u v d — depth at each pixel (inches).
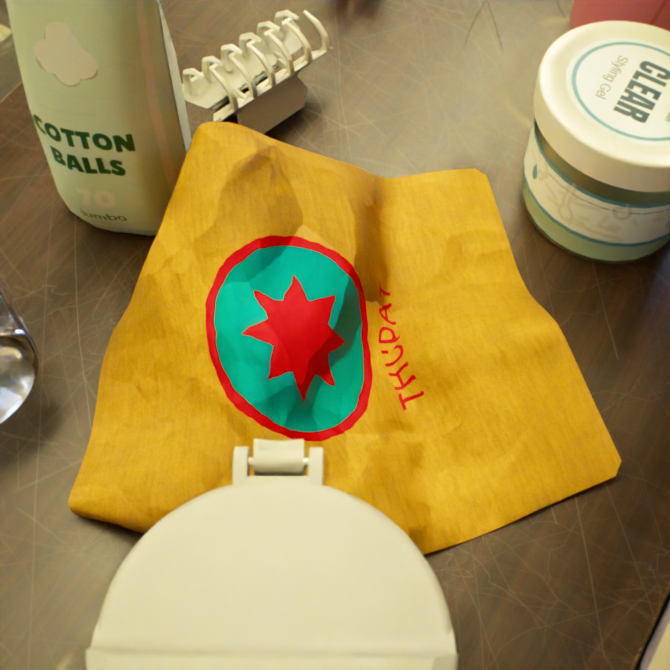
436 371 16.93
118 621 8.19
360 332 17.20
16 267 18.59
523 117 20.83
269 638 8.14
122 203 17.82
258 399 15.10
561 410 16.28
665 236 18.30
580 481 16.23
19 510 16.01
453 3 22.76
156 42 15.25
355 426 16.17
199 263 15.97
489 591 15.45
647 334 18.01
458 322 17.18
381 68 21.53
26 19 14.73
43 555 15.61
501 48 21.96
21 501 16.10
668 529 16.01
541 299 18.38
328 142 20.34
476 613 15.26
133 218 18.21
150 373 16.52
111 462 15.98
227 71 20.04
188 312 16.01
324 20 22.35
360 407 16.56
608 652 14.93
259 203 16.41
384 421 16.66
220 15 22.42
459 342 16.91
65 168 17.26
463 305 17.56
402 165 20.04
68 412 16.99
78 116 15.88
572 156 16.67
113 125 15.93
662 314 18.25
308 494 8.84
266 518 8.71
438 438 16.75
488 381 16.57
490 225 19.09
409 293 18.34
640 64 17.28
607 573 15.61
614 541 15.90
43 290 18.32
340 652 8.02
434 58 21.74
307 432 15.52
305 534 8.64
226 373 15.41
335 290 16.72
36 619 15.05
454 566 15.66
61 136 16.41
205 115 20.71
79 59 14.96
